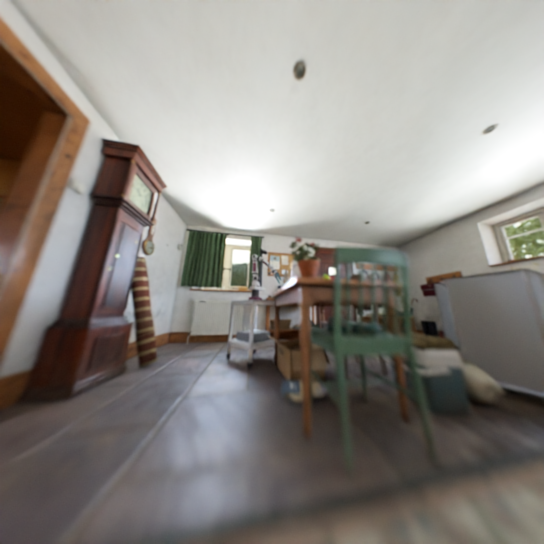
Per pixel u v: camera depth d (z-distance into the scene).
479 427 0.830
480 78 1.157
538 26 0.944
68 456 0.642
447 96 1.256
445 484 0.541
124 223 1.475
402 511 0.466
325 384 0.823
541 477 0.568
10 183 1.791
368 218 2.920
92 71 1.145
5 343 0.925
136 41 1.014
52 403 0.993
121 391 1.145
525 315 1.081
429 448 0.650
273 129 1.499
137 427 0.801
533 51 1.035
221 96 1.272
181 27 0.962
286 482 0.554
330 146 1.648
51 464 0.608
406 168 1.891
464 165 1.844
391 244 4.042
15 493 0.511
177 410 0.938
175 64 1.108
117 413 0.904
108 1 0.883
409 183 2.112
